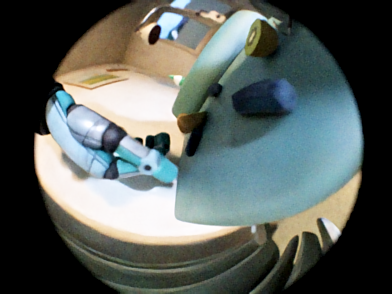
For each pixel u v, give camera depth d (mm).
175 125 448
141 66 1112
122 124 261
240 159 65
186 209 111
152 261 81
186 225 184
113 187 144
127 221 119
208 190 86
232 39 109
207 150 120
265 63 57
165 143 120
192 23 580
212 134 124
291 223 215
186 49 1042
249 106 56
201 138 158
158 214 170
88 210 70
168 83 1048
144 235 119
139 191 180
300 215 195
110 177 53
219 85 149
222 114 117
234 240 202
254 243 131
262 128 54
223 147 90
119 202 134
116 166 60
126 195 154
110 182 145
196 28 682
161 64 1174
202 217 78
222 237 197
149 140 139
